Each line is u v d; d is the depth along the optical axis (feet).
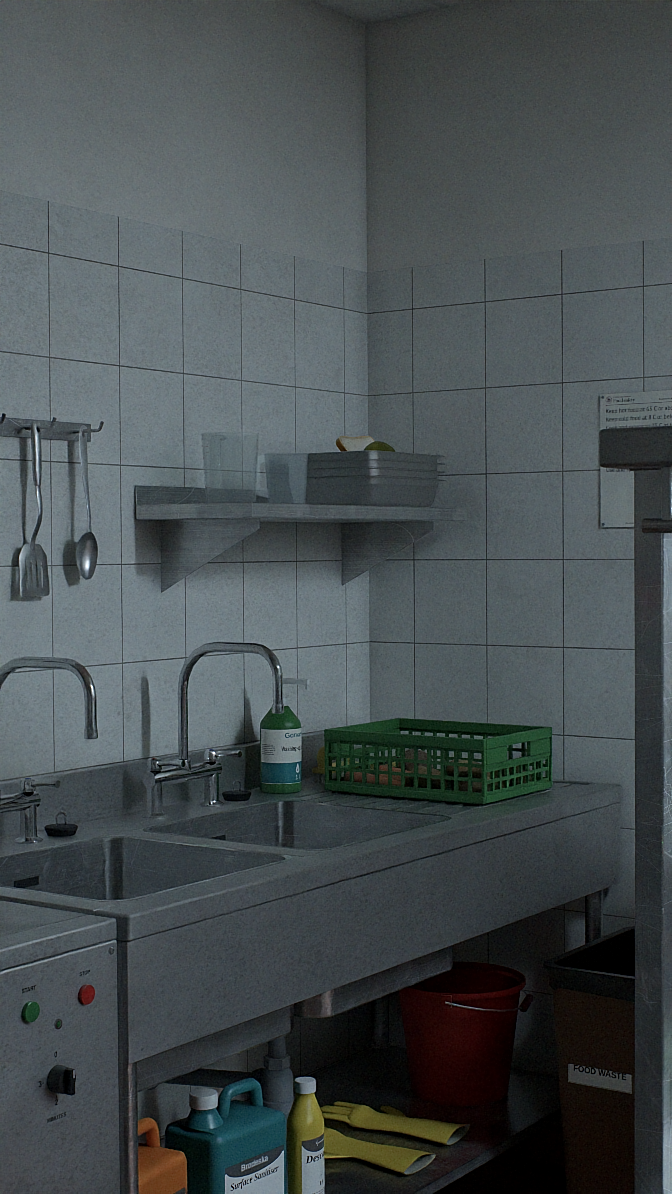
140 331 11.659
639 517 4.427
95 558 11.161
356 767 13.055
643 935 4.451
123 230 11.508
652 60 12.427
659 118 12.409
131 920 8.273
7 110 10.629
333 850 9.996
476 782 11.844
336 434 13.555
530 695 13.135
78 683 11.200
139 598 11.678
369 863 9.945
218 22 12.304
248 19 12.588
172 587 11.957
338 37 13.525
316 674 13.366
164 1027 8.498
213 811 11.515
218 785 11.774
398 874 10.223
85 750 11.259
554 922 13.068
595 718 12.828
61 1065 7.851
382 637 13.889
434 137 13.488
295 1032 13.186
